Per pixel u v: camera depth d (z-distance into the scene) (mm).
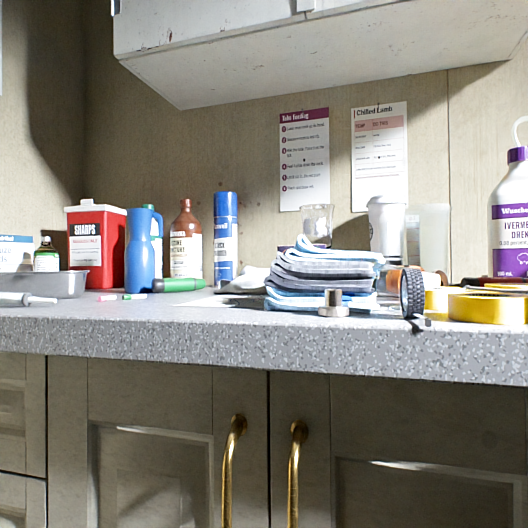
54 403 500
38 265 815
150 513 456
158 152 1126
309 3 684
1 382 532
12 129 967
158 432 456
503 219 684
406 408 371
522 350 308
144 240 808
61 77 1124
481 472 352
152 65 852
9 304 564
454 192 887
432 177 902
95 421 482
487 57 843
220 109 1068
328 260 522
